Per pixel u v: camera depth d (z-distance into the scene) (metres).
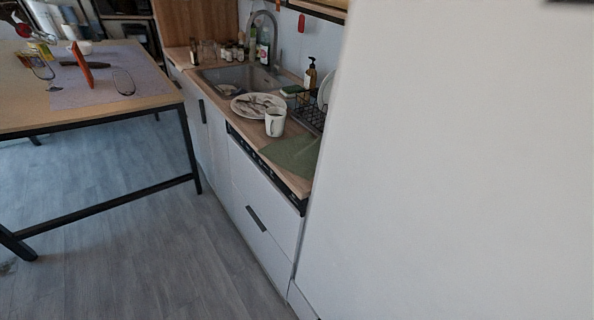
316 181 0.660
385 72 0.391
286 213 0.905
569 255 0.286
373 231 0.537
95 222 1.609
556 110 0.255
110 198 1.769
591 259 0.274
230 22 1.845
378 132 0.440
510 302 0.353
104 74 1.510
